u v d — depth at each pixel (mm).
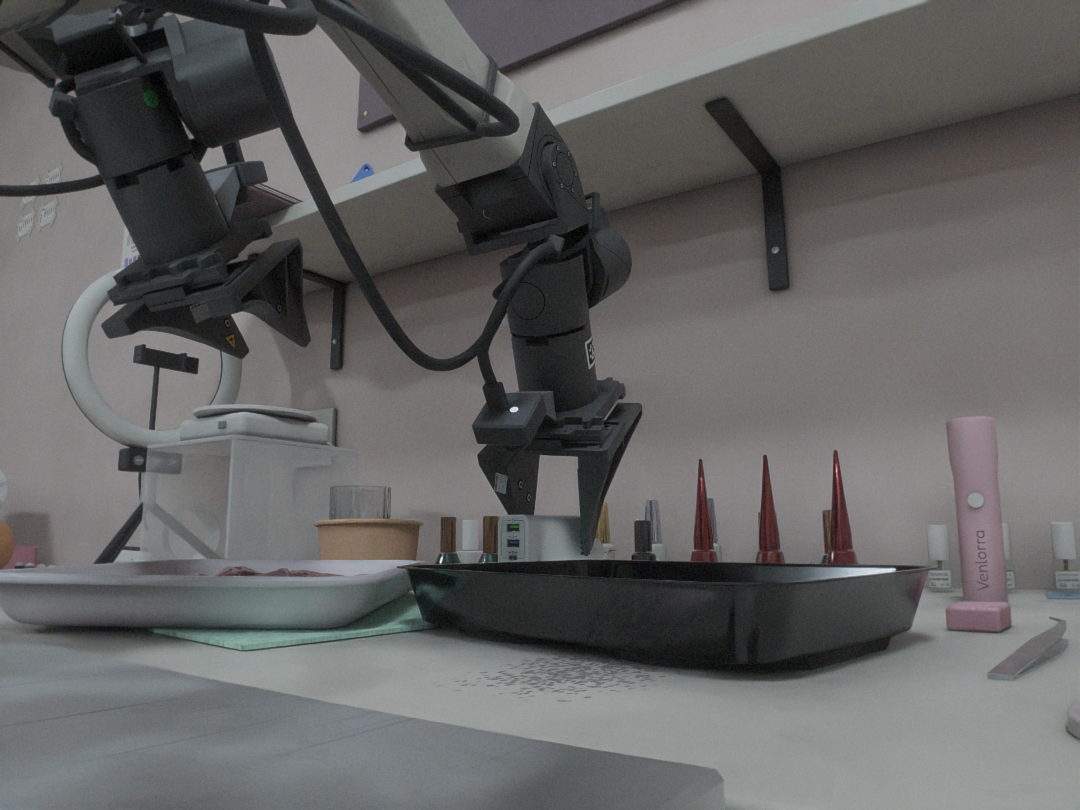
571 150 745
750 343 773
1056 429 612
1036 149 647
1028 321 634
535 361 522
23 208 1927
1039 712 196
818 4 781
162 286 445
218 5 181
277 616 360
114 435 965
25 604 356
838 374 720
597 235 566
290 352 1192
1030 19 538
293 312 545
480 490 941
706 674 266
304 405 1154
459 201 493
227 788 110
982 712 199
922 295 686
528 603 322
